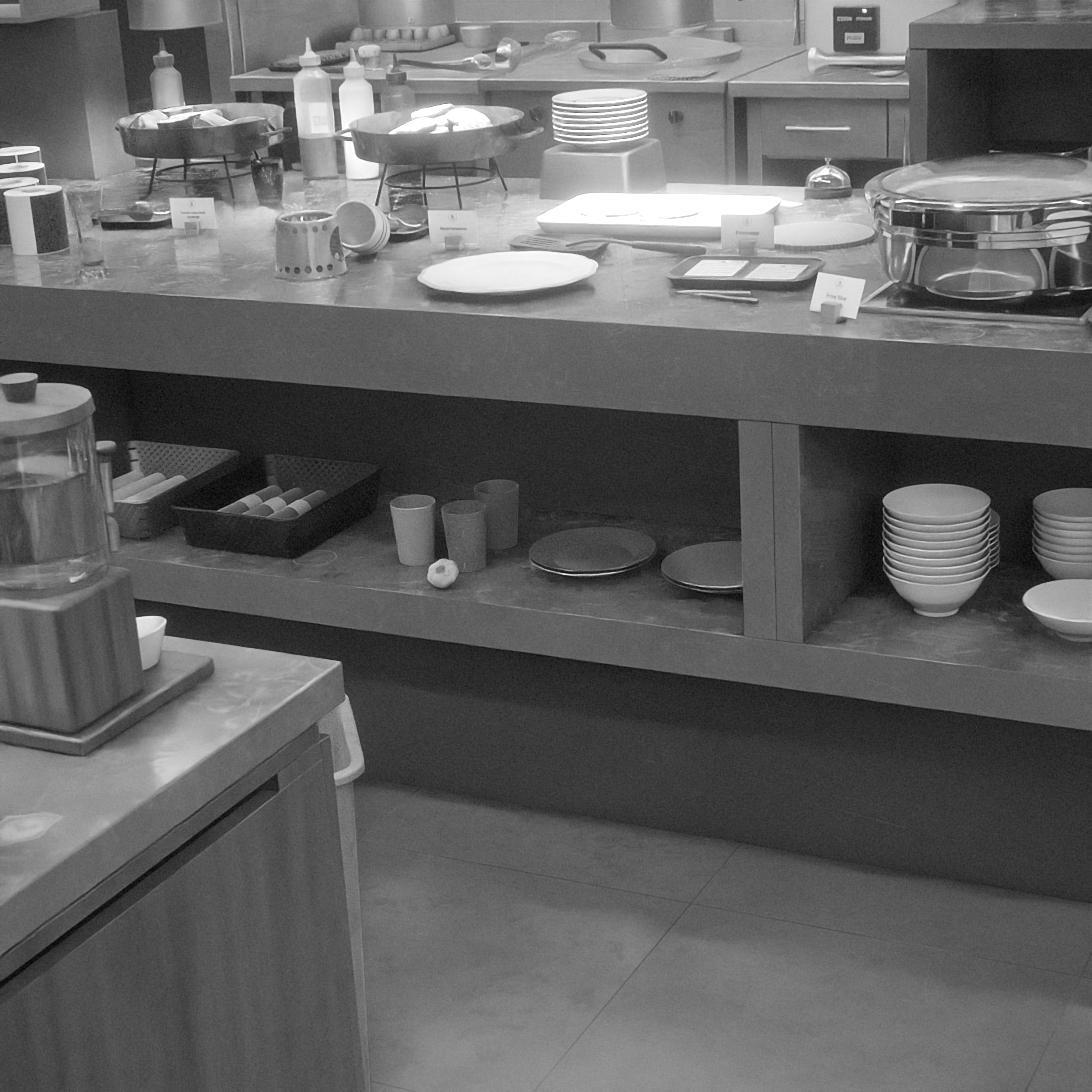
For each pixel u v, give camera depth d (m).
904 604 3.216
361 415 3.844
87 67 4.404
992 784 3.267
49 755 1.774
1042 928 3.199
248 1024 1.855
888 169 6.188
